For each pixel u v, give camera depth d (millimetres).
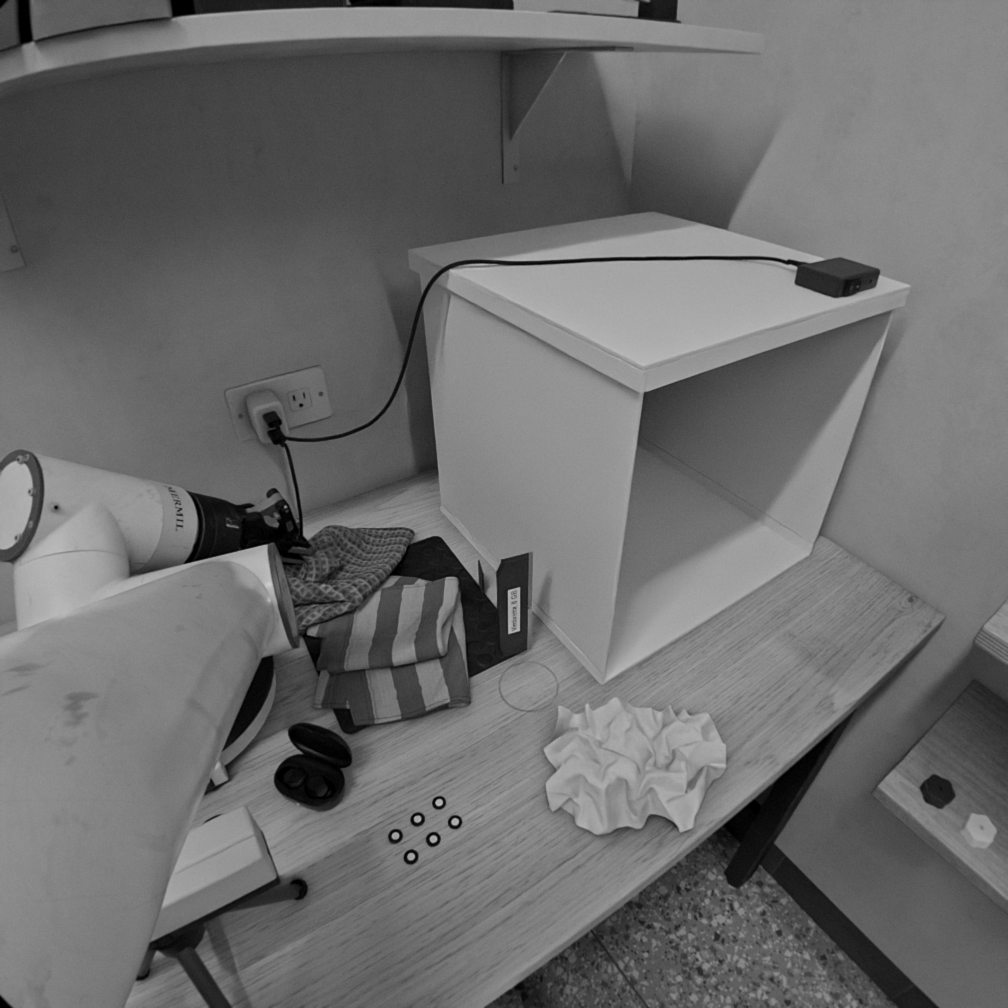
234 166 579
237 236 614
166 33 301
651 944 1031
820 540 766
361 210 673
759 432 741
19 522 379
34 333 548
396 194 686
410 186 690
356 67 592
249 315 663
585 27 434
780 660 614
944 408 599
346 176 645
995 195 488
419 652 593
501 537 677
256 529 580
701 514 803
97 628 155
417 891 441
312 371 730
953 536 633
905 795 549
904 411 638
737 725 555
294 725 504
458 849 467
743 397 744
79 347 579
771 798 923
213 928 412
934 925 799
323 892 438
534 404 523
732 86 669
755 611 669
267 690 545
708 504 820
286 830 477
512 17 402
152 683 145
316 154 616
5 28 246
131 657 148
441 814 491
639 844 469
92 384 603
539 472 555
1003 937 691
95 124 492
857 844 896
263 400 687
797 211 663
